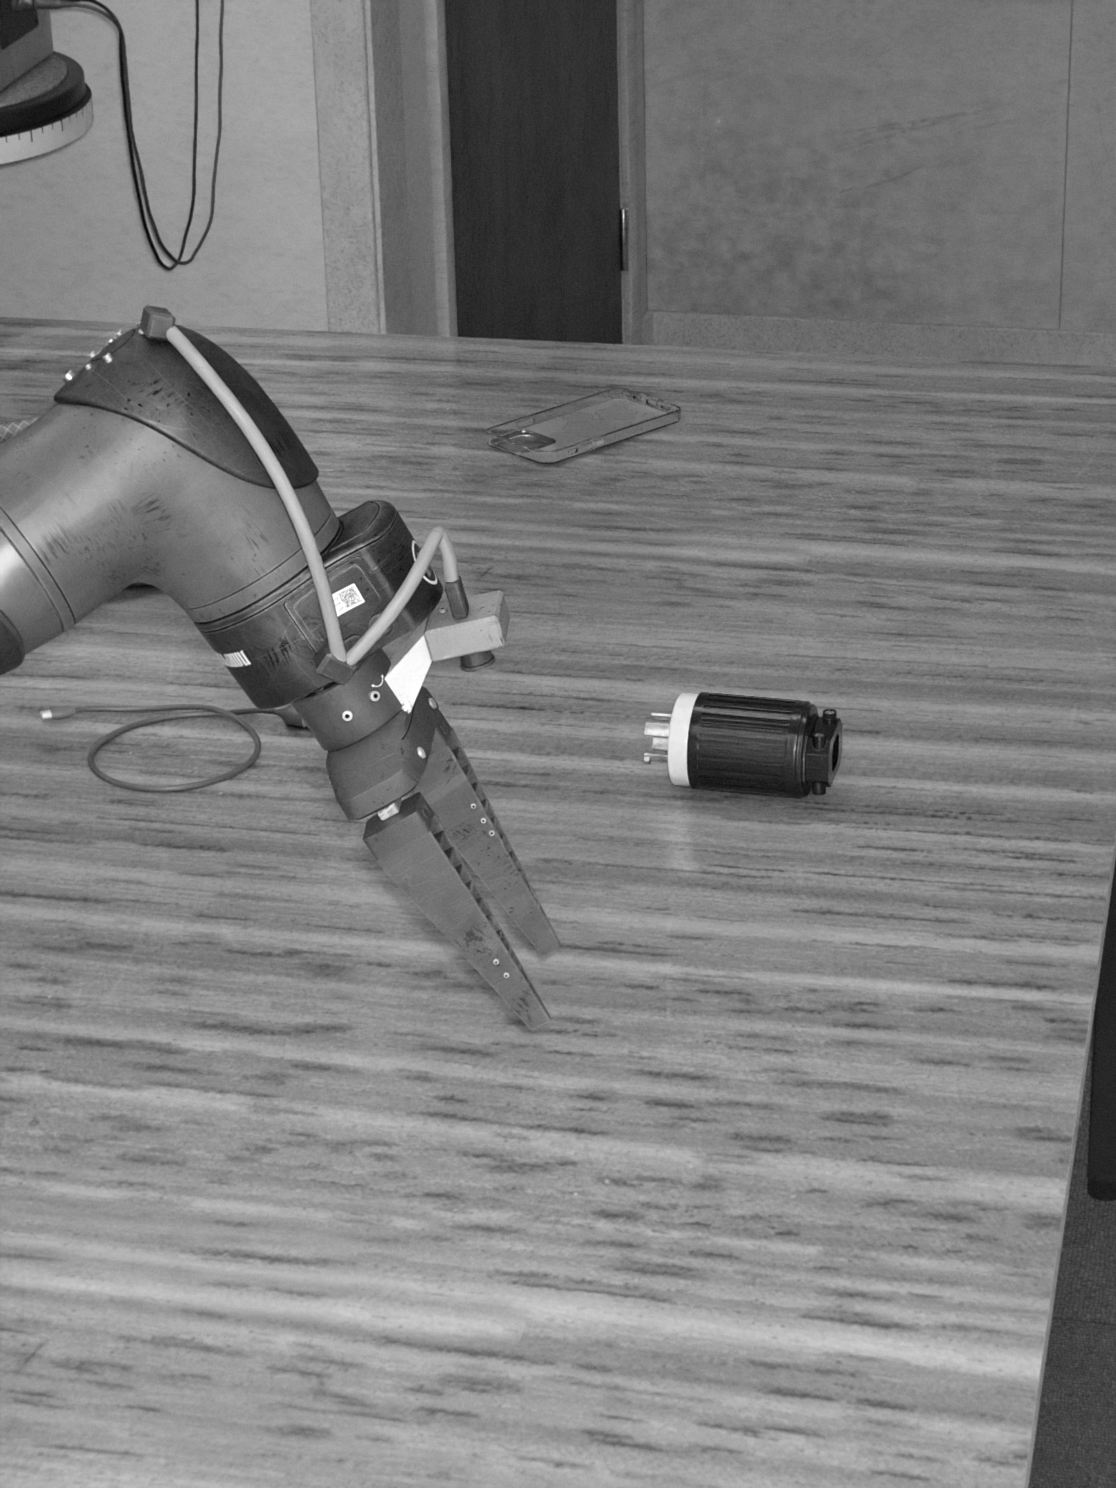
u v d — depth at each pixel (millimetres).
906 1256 1696
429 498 2615
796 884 2045
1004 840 2089
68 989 1955
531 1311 1662
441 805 1722
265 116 3628
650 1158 1781
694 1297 1669
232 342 2951
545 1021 1676
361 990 1945
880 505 2580
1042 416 2740
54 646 2385
